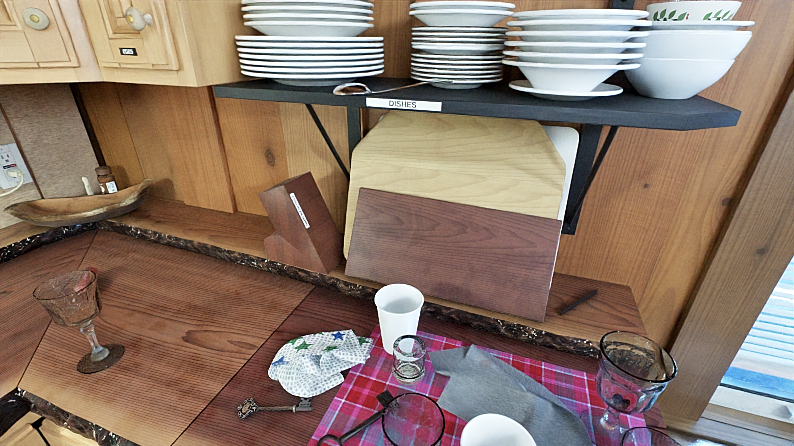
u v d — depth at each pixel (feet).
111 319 2.553
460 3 1.784
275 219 2.792
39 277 2.983
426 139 2.626
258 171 3.535
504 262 2.439
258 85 2.165
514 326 2.369
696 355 2.799
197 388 2.062
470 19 1.869
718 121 1.527
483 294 2.473
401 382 2.075
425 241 2.596
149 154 3.932
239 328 2.487
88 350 2.301
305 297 2.794
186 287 2.884
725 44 1.589
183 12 1.908
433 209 2.584
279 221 2.784
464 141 2.546
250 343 2.367
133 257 3.264
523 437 1.477
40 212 3.470
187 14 1.931
